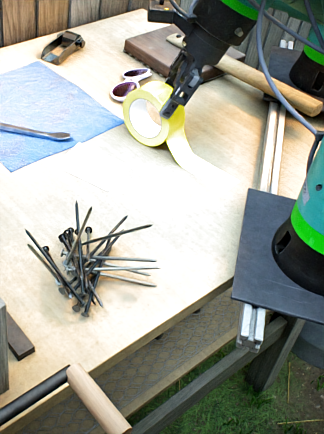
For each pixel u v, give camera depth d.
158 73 1.342
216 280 0.884
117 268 0.833
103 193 1.014
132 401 1.230
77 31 1.470
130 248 0.920
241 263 0.864
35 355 0.764
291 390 1.659
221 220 0.985
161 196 1.020
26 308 0.819
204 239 0.948
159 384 1.264
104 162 1.079
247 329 0.783
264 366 1.574
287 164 1.116
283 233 0.868
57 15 1.450
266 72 0.848
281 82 1.205
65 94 1.244
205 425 1.561
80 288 0.852
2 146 1.092
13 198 0.988
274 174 1.040
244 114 1.238
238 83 1.333
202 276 0.888
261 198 0.979
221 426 1.562
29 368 0.749
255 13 0.926
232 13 0.924
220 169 1.090
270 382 1.628
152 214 0.983
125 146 1.122
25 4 1.373
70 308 0.824
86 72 1.322
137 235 0.943
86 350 0.775
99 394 0.613
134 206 0.995
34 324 0.800
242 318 0.798
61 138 1.106
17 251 0.898
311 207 0.787
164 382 1.269
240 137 1.173
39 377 0.741
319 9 0.915
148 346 1.334
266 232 0.918
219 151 1.132
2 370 0.687
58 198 0.996
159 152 1.116
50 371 0.748
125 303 0.838
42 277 0.863
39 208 0.974
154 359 1.309
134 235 0.943
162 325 0.823
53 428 1.174
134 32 1.489
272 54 1.372
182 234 0.953
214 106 1.253
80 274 0.790
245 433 1.554
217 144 1.149
